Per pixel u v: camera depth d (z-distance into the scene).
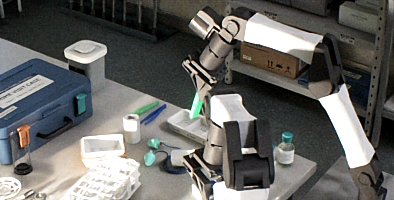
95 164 1.866
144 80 4.051
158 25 4.642
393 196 1.747
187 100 3.819
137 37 4.542
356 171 1.649
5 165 2.027
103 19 4.721
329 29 3.275
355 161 1.640
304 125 3.503
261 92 3.819
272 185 1.826
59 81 2.154
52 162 2.017
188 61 1.812
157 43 4.443
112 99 2.283
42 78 2.180
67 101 2.098
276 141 3.410
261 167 1.318
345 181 1.826
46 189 1.912
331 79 1.576
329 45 1.600
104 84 2.354
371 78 3.204
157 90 3.941
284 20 3.453
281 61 3.632
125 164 1.856
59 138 2.119
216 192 1.616
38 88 2.128
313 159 3.252
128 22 4.710
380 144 3.293
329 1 3.366
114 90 2.332
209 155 1.622
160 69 4.146
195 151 1.668
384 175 1.826
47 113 2.033
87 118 2.188
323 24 3.325
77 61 2.254
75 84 2.128
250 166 1.319
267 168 1.317
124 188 1.874
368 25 3.187
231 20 1.678
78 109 2.124
